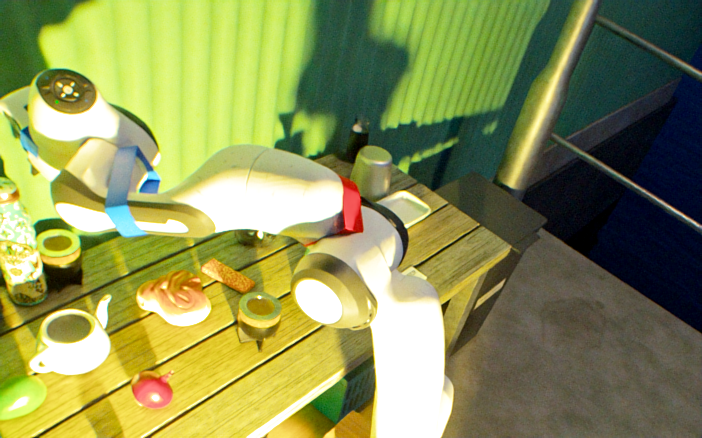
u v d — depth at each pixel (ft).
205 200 2.626
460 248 5.829
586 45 10.152
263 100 5.115
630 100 14.653
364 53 5.769
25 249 3.694
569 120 11.978
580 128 12.762
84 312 3.794
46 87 2.566
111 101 3.935
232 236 5.019
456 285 5.460
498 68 8.170
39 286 3.963
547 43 8.853
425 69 6.817
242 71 4.729
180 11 3.931
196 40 4.187
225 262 4.806
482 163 9.705
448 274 5.525
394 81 6.397
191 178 2.639
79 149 2.798
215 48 4.389
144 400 3.659
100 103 2.678
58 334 3.889
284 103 5.340
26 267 3.784
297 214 2.577
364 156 5.584
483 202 7.461
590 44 10.305
